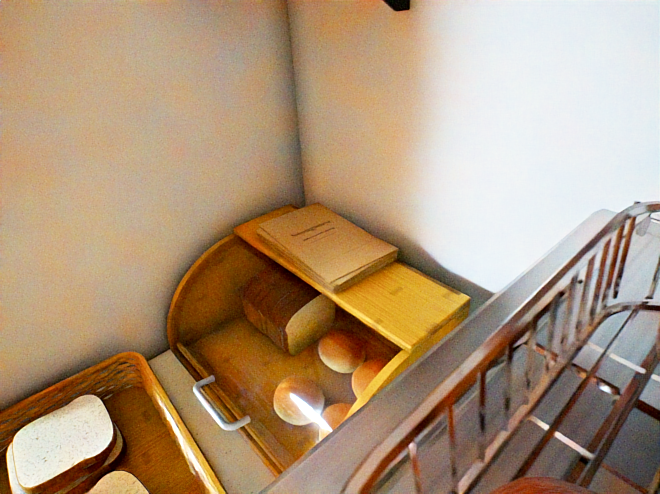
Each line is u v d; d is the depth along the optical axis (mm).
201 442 580
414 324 495
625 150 376
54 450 517
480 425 118
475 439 163
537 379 185
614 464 153
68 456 509
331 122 660
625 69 353
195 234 676
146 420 605
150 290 662
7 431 564
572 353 159
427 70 494
